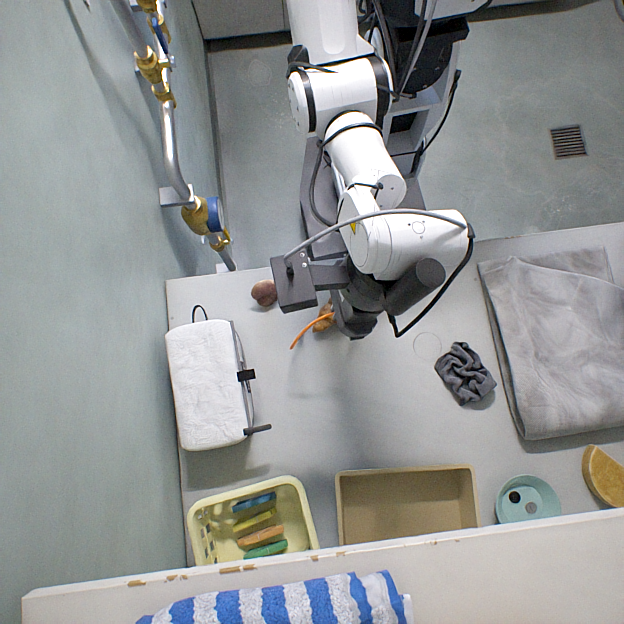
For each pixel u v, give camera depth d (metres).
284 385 0.868
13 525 0.382
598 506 0.828
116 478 0.585
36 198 0.482
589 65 1.995
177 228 1.071
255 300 0.897
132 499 0.625
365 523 0.820
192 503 0.831
